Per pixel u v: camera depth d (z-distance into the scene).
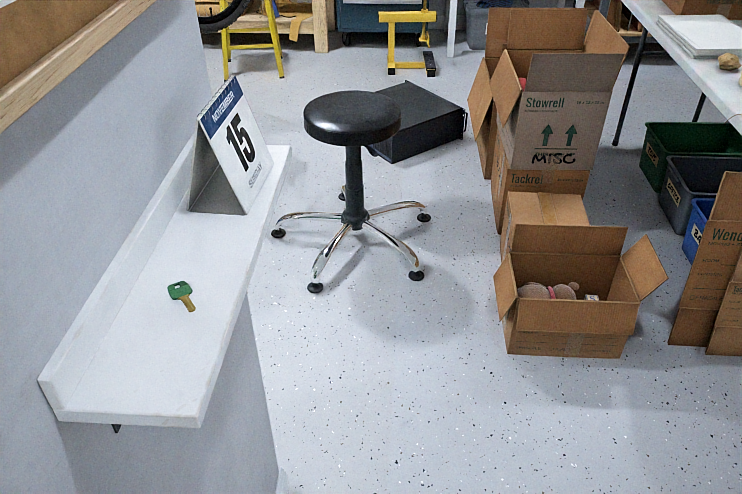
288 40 4.423
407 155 3.030
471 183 2.849
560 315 1.858
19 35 0.448
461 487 1.633
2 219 0.457
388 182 2.863
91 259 0.589
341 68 3.989
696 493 1.613
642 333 2.076
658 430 1.769
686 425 1.781
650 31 2.398
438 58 4.114
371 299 2.223
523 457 1.703
